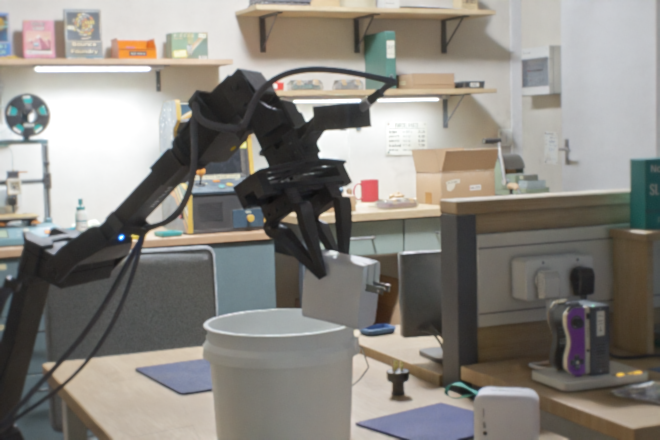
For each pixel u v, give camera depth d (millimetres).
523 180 4784
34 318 1311
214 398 1462
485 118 5130
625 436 1480
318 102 4777
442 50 5004
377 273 1108
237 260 4128
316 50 4757
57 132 4326
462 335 1873
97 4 4358
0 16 4149
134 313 2713
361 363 2090
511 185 4646
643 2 5758
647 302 1898
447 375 1910
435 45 4996
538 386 1706
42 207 4320
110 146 4416
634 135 5895
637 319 1924
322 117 1076
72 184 4363
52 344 2654
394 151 4941
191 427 1670
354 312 1089
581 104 6386
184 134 1180
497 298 1895
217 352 1420
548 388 1692
